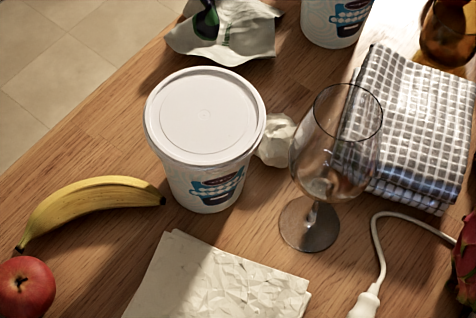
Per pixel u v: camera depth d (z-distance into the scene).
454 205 0.687
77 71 1.927
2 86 1.890
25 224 0.659
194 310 0.593
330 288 0.634
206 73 0.597
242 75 0.770
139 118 0.733
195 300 0.598
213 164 0.543
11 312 0.559
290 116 0.741
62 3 2.073
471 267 0.590
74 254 0.644
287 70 0.776
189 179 0.586
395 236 0.666
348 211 0.680
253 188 0.691
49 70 1.926
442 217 0.679
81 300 0.619
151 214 0.671
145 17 2.049
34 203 0.672
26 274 0.569
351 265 0.648
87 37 1.999
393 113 0.666
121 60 1.954
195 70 0.596
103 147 0.711
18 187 0.681
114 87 0.755
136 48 1.981
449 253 0.658
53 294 0.583
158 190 0.661
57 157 0.703
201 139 0.559
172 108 0.575
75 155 0.705
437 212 0.664
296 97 0.756
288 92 0.759
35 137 1.800
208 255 0.623
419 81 0.699
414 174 0.634
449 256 0.656
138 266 0.640
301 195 0.688
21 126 1.818
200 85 0.589
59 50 1.968
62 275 0.632
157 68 0.772
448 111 0.676
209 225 0.666
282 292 0.605
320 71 0.777
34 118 1.833
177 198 0.665
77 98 1.875
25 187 0.682
